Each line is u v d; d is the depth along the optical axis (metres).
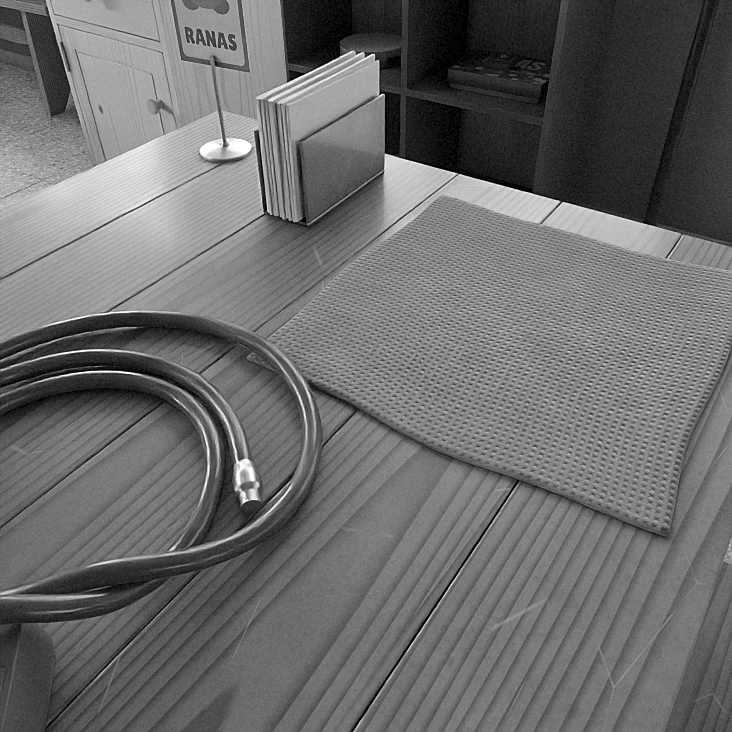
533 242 0.676
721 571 0.727
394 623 0.378
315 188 0.694
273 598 0.391
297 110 0.643
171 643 0.372
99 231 0.710
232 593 0.394
